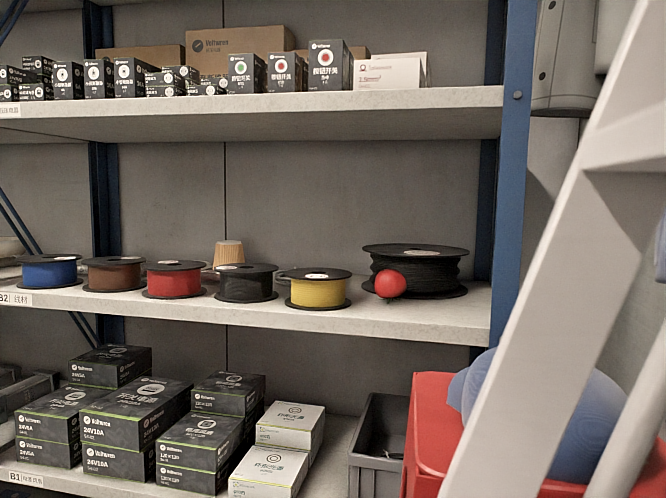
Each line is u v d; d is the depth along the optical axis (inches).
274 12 48.85
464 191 46.49
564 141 43.91
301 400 53.12
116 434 39.16
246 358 54.12
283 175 50.62
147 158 54.17
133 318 57.05
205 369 55.53
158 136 47.37
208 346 55.09
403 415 46.30
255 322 33.92
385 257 39.79
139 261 40.06
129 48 48.28
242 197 52.00
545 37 29.96
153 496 37.73
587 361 11.47
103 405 41.07
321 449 44.85
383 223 48.70
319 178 49.74
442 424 21.50
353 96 30.49
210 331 54.81
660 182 10.68
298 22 48.39
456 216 46.93
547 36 29.78
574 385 11.60
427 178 47.17
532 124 44.38
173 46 47.14
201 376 55.77
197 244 53.93
